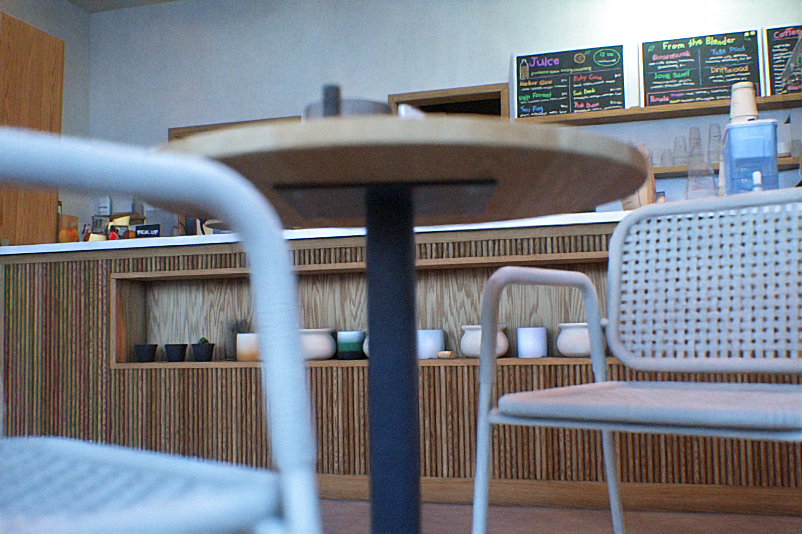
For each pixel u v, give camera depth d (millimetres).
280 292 569
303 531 573
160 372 3139
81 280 3255
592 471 2686
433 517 2602
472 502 2786
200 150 794
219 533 569
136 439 3147
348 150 758
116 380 3184
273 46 6234
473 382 2811
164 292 3379
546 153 788
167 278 3269
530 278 1531
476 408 2801
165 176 511
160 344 3370
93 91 6644
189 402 3096
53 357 3269
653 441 2642
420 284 3088
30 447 917
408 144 745
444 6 5887
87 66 6641
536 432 2741
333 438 2941
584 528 2418
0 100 3414
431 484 2827
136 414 3153
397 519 984
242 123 6247
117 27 6619
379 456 994
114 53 6612
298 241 3009
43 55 3655
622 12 5546
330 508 2767
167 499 632
